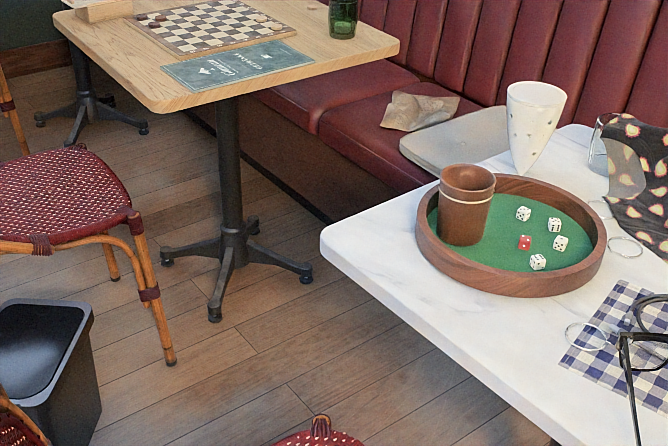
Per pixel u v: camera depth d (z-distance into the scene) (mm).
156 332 1927
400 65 2412
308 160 2226
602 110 1810
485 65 2072
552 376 817
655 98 1693
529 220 1066
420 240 998
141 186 2530
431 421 1705
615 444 740
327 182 2178
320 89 2132
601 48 1781
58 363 1411
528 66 1959
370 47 1646
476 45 2088
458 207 969
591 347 856
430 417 1715
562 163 1225
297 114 2115
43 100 3080
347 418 1706
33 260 2168
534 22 1913
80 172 1706
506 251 1000
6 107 2478
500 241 1020
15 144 2755
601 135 1151
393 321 1990
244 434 1658
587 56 1826
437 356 1883
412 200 1115
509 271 916
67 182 1670
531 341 864
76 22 1731
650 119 1715
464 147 1761
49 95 3122
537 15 1901
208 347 1887
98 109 2804
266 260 2089
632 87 1763
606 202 1121
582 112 1859
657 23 1666
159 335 1768
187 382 1784
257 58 1557
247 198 2486
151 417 1691
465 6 2085
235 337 1921
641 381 813
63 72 3330
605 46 1768
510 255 993
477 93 2117
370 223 1060
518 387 802
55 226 1522
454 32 2137
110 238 1563
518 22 1960
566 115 1905
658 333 795
